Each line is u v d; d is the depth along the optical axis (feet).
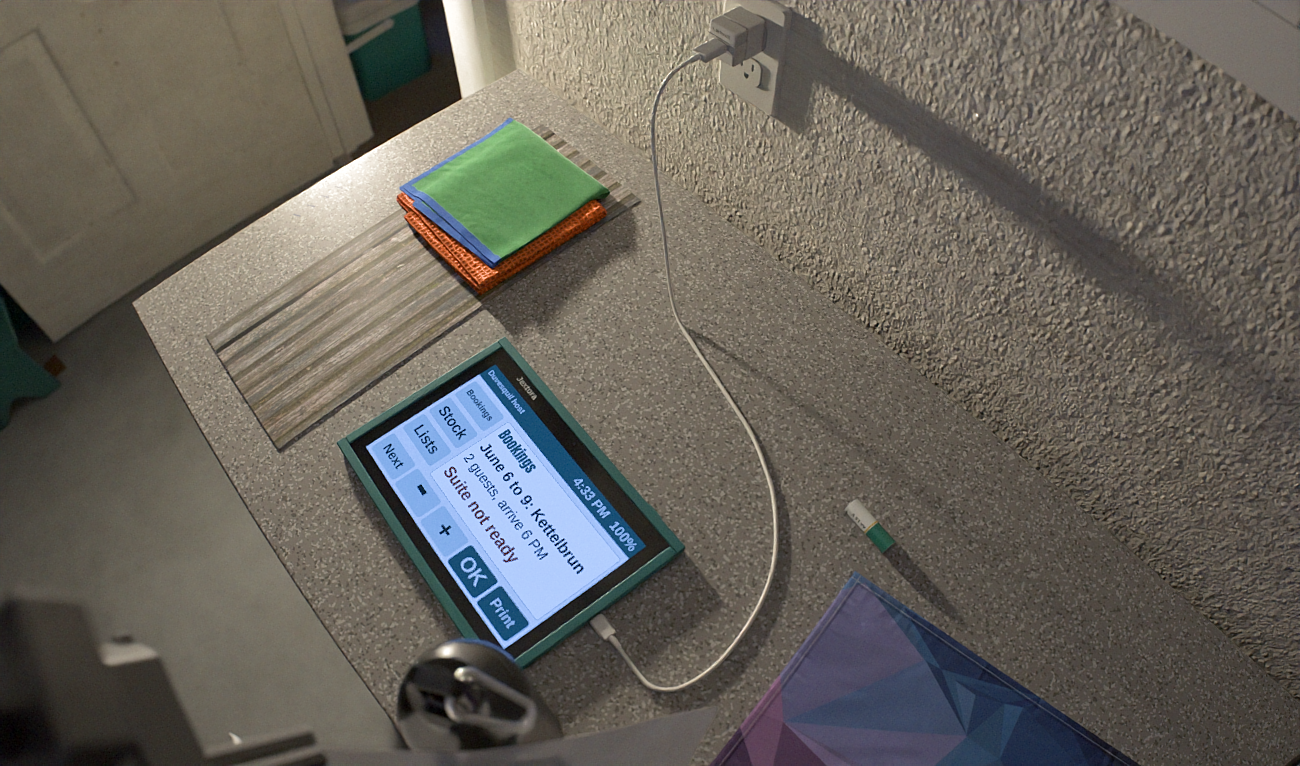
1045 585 2.042
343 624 1.989
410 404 2.316
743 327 2.507
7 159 4.794
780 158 2.457
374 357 2.440
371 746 4.445
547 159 2.839
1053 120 1.634
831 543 2.124
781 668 1.941
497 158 2.843
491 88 3.150
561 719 1.871
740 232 2.721
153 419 5.656
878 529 2.093
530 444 2.250
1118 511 2.152
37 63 4.550
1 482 5.314
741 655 1.961
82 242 5.667
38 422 5.619
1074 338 1.947
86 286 5.936
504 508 2.144
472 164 2.833
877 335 2.607
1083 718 1.837
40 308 5.715
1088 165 1.629
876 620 1.996
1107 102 1.501
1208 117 1.337
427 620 2.003
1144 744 1.786
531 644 1.945
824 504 2.186
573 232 2.692
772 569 2.074
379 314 2.529
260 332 2.492
